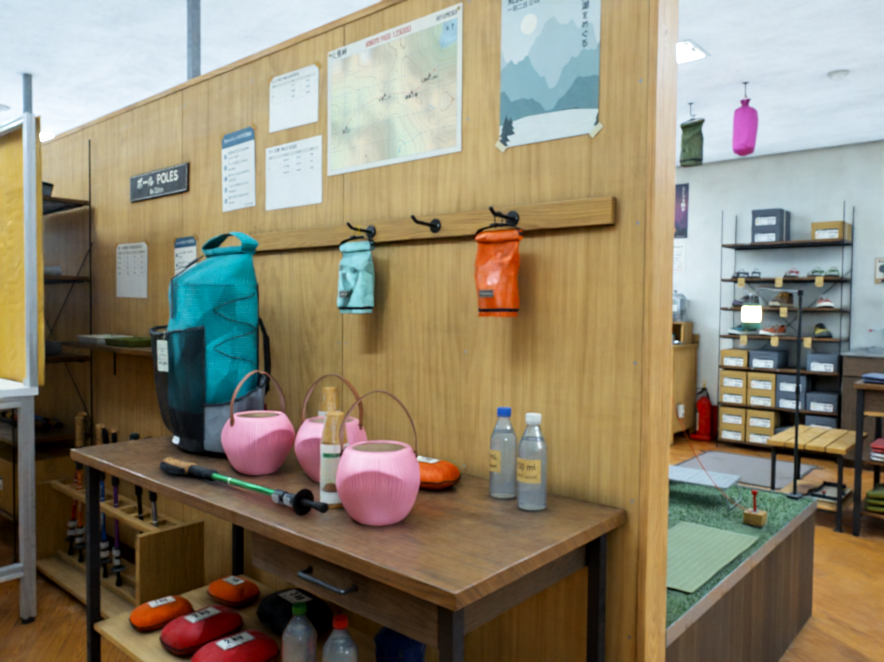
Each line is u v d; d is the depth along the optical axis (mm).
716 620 1784
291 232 2204
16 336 2632
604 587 1468
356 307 1875
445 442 1812
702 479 2545
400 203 1904
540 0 1588
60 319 3556
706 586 1788
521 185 1636
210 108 2550
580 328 1538
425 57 1829
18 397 2421
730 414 5689
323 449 1455
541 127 1593
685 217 6268
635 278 1449
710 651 1756
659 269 1443
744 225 5930
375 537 1276
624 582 1479
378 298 1971
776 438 3804
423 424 1863
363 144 1997
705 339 6171
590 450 1527
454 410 1789
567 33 1543
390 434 1949
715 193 6088
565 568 1407
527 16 1613
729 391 5689
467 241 1749
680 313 6107
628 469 1468
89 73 3913
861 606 2686
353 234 2006
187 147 2666
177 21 3176
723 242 6050
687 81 3943
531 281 1622
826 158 5503
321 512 1358
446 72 1781
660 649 1509
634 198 1446
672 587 1761
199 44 2712
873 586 2881
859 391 3490
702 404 6020
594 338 1515
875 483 3712
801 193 5629
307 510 1415
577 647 1559
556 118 1566
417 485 1355
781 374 5425
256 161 2360
